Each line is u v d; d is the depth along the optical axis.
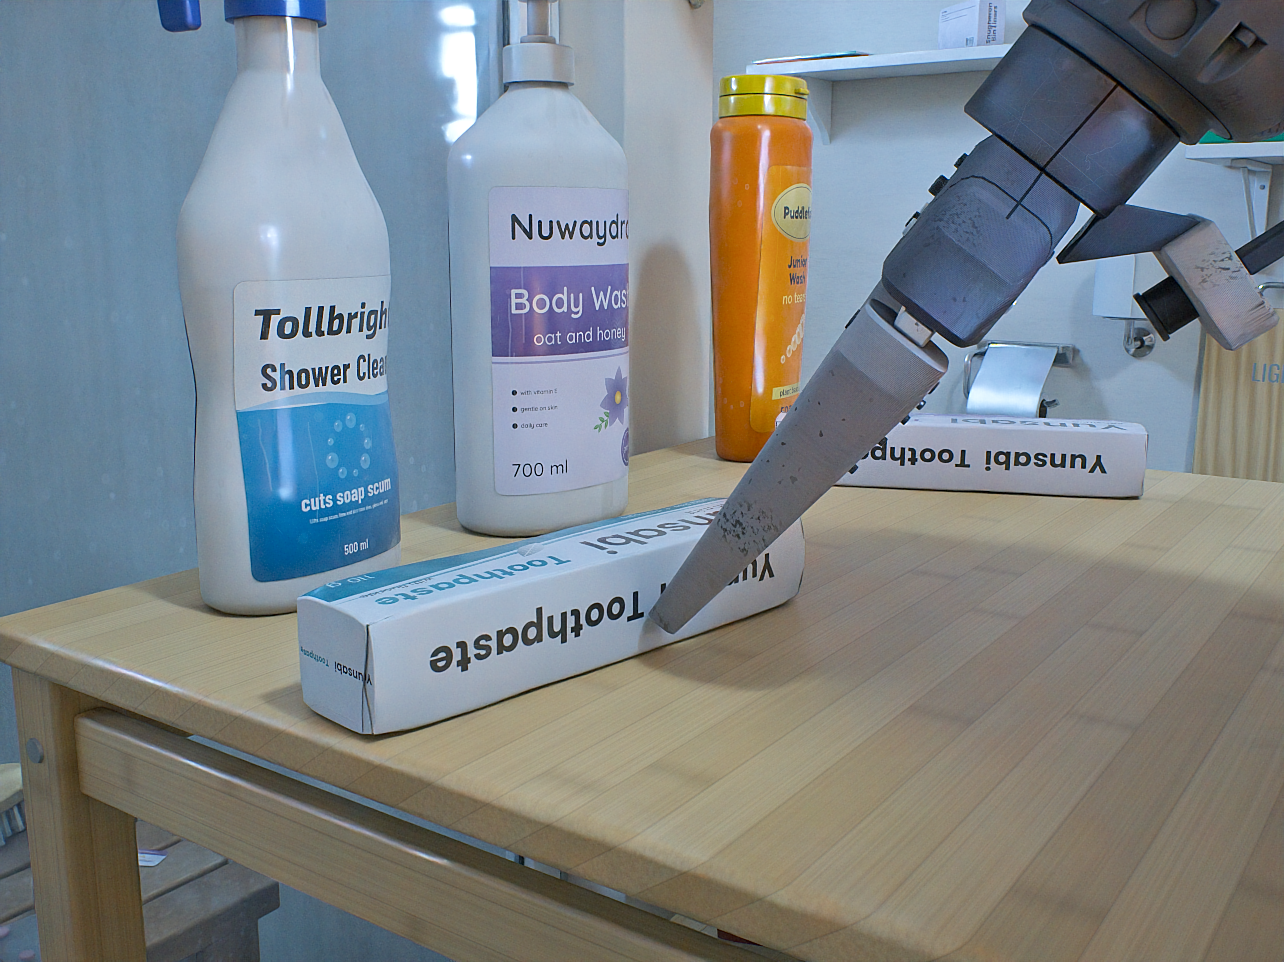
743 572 0.428
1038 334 2.063
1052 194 0.337
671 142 0.795
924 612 0.444
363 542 0.460
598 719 0.347
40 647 0.417
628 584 0.388
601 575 0.379
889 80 2.139
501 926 0.326
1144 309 0.371
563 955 0.315
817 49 2.206
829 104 2.199
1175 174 1.905
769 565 0.438
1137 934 0.242
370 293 0.452
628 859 0.281
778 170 0.687
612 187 0.548
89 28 1.031
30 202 1.123
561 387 0.541
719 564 0.368
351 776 0.333
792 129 0.690
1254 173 1.843
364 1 0.850
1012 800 0.299
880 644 0.410
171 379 1.044
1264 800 0.299
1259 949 0.237
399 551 0.489
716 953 0.293
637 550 0.391
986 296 0.320
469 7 0.798
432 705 0.340
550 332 0.534
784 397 0.726
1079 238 0.371
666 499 0.627
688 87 0.804
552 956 0.317
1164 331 0.371
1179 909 0.251
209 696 0.367
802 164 0.706
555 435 0.543
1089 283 2.003
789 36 2.232
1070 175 0.349
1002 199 0.330
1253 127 0.336
